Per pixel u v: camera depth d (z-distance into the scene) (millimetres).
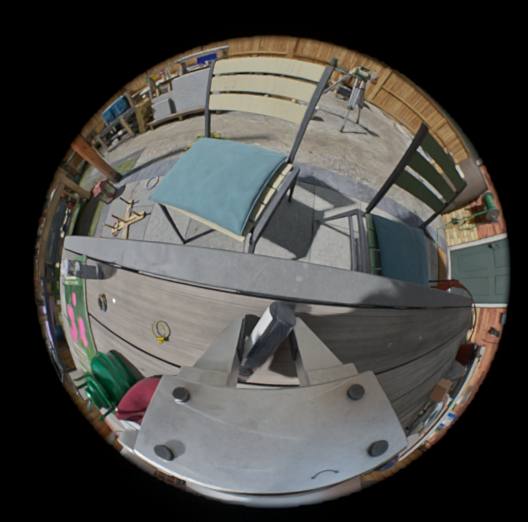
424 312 141
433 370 142
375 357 129
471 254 611
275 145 938
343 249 919
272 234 886
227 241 861
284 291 126
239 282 123
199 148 370
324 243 909
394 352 132
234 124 938
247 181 375
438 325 145
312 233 910
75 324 81
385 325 133
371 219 457
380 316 133
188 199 361
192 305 119
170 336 114
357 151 1024
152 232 821
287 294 126
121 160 804
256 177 382
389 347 132
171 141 876
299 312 126
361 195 970
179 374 51
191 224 849
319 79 122
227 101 254
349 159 999
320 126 1019
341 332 128
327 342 126
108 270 110
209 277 122
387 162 1068
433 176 204
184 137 890
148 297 115
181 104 650
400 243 404
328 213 928
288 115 280
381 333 132
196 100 664
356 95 504
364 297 132
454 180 145
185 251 121
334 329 127
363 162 1014
